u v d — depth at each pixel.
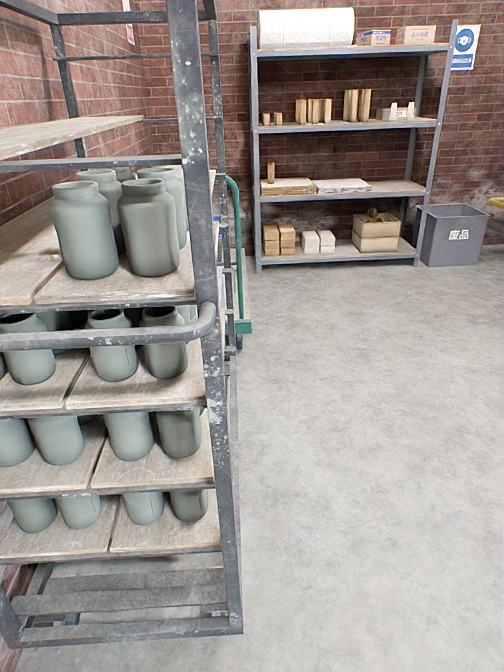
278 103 3.276
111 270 0.668
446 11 3.041
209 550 0.900
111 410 0.711
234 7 2.979
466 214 3.580
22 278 0.681
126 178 0.809
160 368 0.736
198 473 0.816
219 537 0.910
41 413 0.709
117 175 0.802
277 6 2.986
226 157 3.446
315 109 2.940
